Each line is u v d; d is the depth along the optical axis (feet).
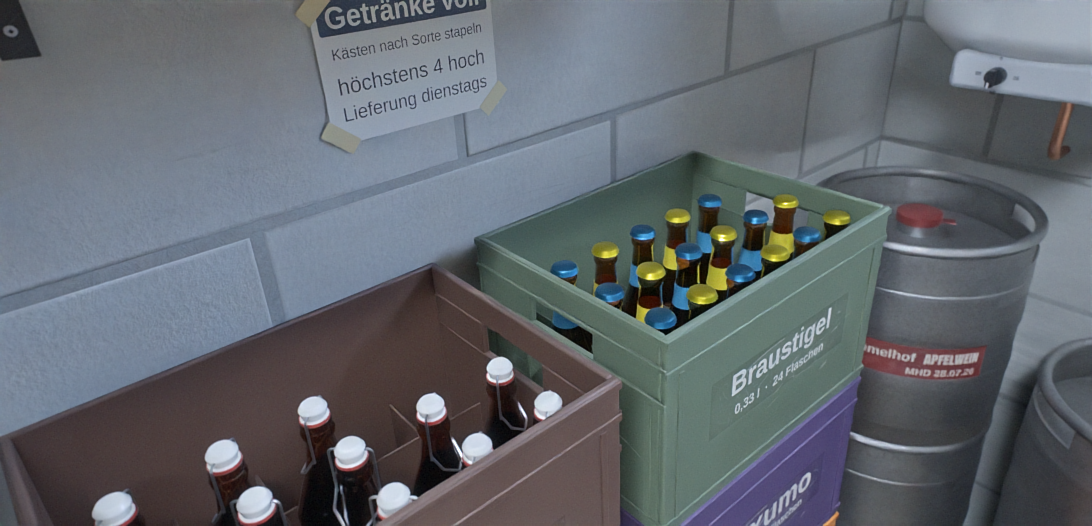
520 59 2.866
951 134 4.847
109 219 2.098
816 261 2.642
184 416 2.264
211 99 2.169
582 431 2.022
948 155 4.907
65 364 2.152
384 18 2.430
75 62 1.932
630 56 3.269
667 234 3.625
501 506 1.890
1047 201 4.574
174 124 2.126
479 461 1.798
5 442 1.957
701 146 3.840
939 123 4.878
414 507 1.684
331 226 2.558
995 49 3.228
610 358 2.411
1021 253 3.808
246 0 2.146
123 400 2.129
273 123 2.309
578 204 3.123
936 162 4.976
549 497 2.019
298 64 2.302
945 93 4.790
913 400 4.179
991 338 4.008
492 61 2.772
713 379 2.422
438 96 2.664
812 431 3.138
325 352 2.519
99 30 1.943
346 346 2.568
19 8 1.817
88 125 1.993
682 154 3.525
